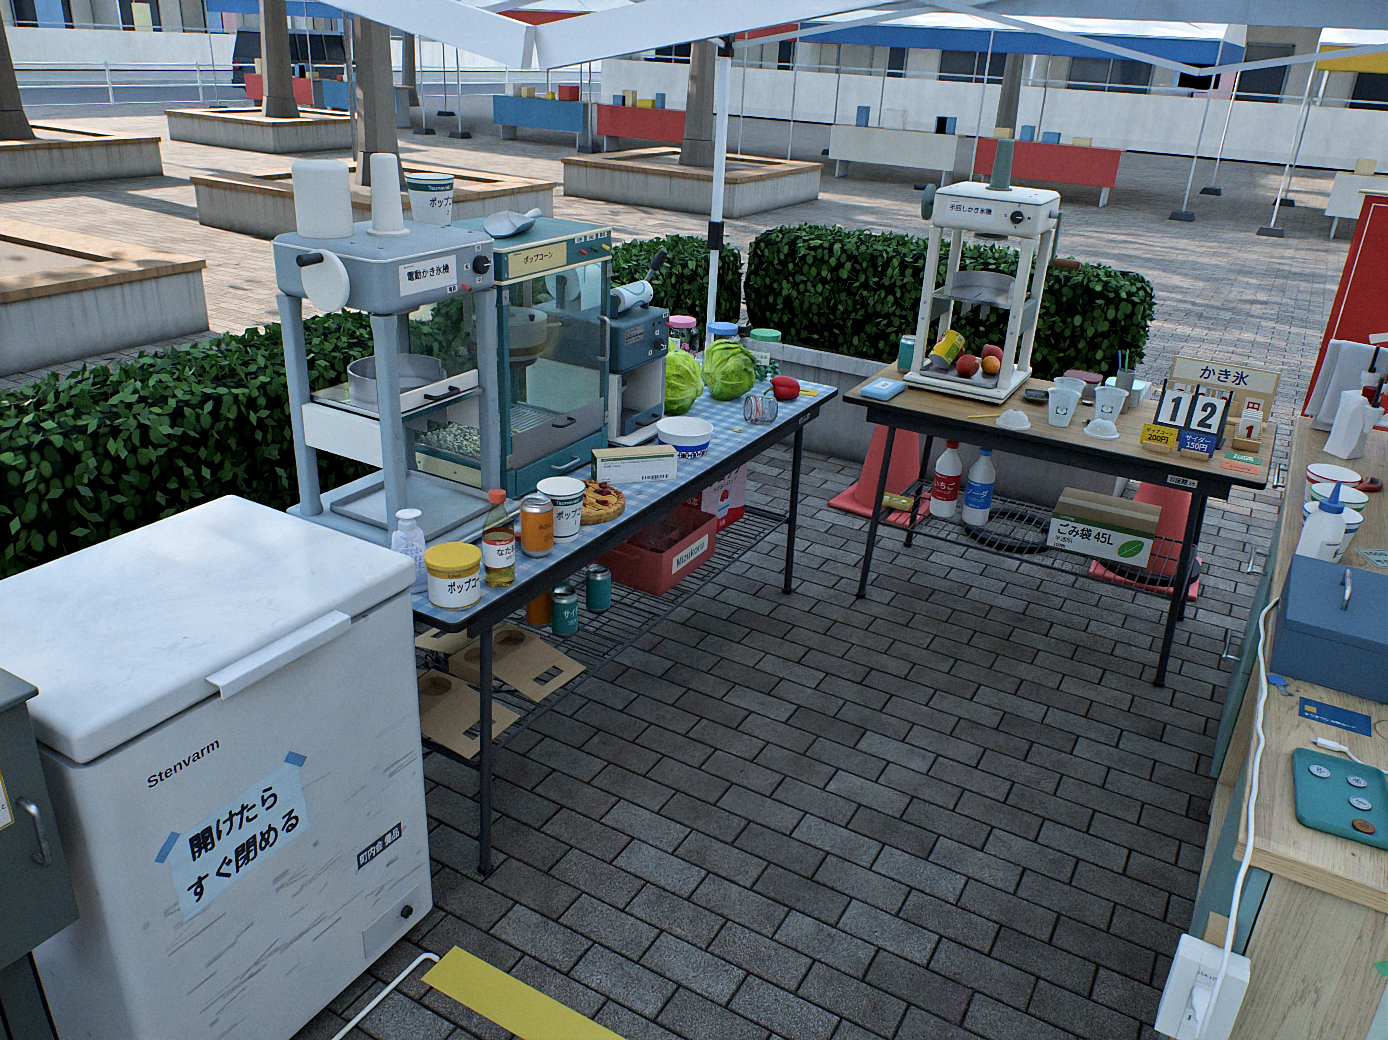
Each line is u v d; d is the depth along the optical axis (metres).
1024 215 3.056
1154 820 2.570
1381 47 2.688
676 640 3.232
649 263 4.239
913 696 3.014
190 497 2.506
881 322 4.504
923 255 4.347
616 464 2.508
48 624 1.567
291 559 1.794
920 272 4.338
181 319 5.981
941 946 2.174
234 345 2.815
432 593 1.935
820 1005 2.027
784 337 4.754
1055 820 2.552
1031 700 3.030
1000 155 3.139
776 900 2.272
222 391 2.548
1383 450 2.422
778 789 2.607
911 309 4.414
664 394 2.887
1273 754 1.319
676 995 2.029
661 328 2.769
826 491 4.376
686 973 2.078
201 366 2.678
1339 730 1.375
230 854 1.620
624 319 2.657
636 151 12.931
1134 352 4.168
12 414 2.252
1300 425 2.563
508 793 2.543
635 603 3.430
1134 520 3.239
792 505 3.388
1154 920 2.268
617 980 2.055
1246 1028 1.261
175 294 5.911
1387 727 1.386
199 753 1.522
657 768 2.659
